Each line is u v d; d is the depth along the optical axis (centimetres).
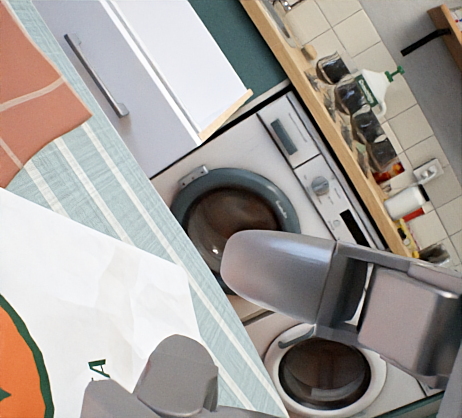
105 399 7.1
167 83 63.3
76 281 21.2
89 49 59.8
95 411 7.0
